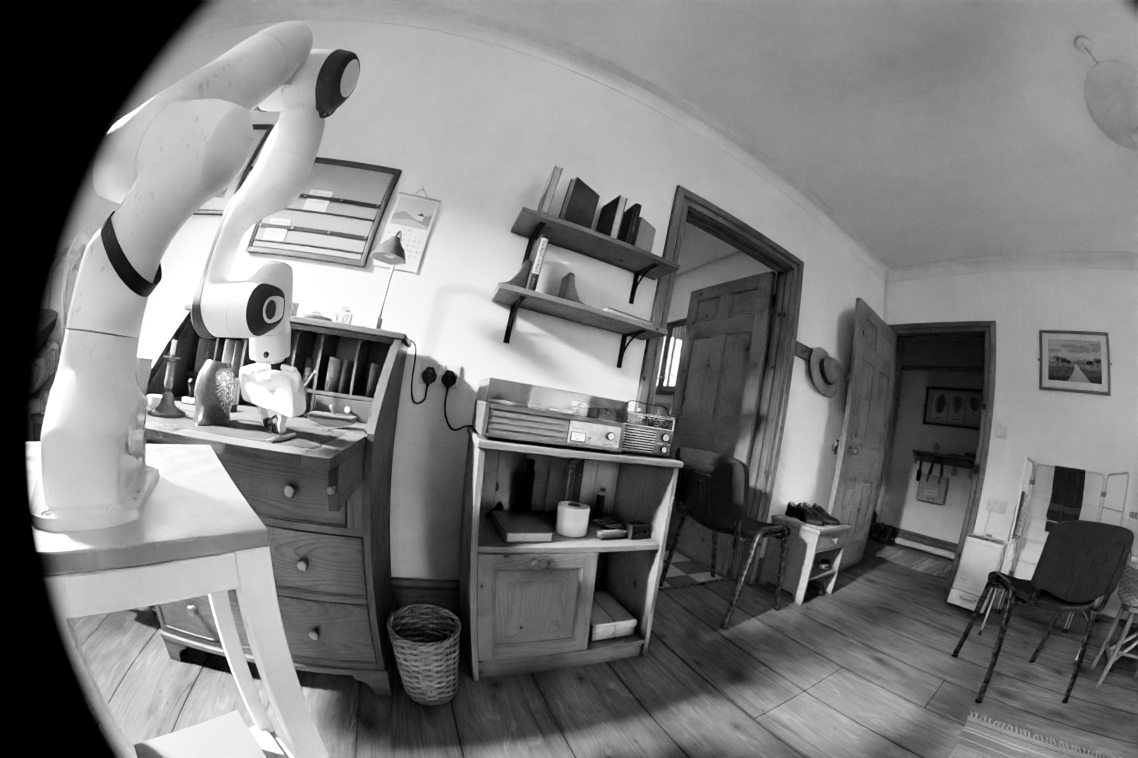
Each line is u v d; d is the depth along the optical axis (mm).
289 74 145
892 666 1274
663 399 3398
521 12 831
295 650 558
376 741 533
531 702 896
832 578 2131
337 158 764
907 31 679
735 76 1222
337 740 467
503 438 927
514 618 985
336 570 649
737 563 2198
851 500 2482
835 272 2394
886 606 1945
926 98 992
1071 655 1048
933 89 921
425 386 1133
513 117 1112
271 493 546
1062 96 521
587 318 1344
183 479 163
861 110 1233
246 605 152
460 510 1246
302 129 259
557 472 1418
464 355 1200
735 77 1229
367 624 692
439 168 1009
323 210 785
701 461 1704
